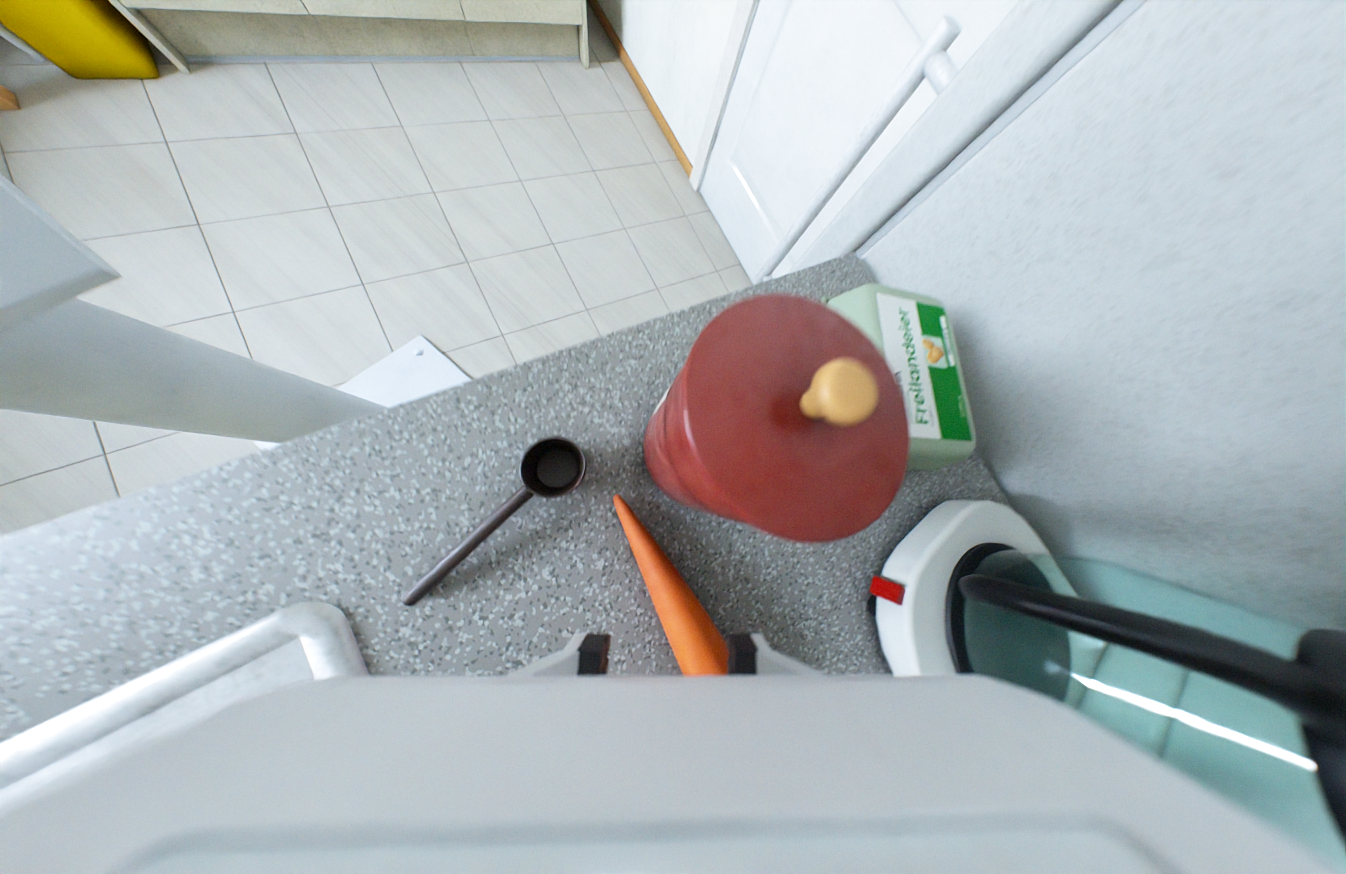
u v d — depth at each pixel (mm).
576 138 1380
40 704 130
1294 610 207
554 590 189
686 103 1324
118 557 145
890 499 114
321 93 1118
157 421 399
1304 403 175
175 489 155
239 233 949
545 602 186
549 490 192
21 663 131
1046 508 302
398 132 1162
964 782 51
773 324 116
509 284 1140
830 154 921
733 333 111
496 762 53
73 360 312
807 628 226
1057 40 194
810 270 314
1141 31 171
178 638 144
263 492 164
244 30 1023
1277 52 146
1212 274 182
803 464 104
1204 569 233
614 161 1406
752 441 102
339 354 946
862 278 332
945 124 251
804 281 308
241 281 922
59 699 131
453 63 1297
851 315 234
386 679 75
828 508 105
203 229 927
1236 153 163
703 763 54
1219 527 219
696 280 1374
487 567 182
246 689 144
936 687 76
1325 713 98
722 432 101
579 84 1457
